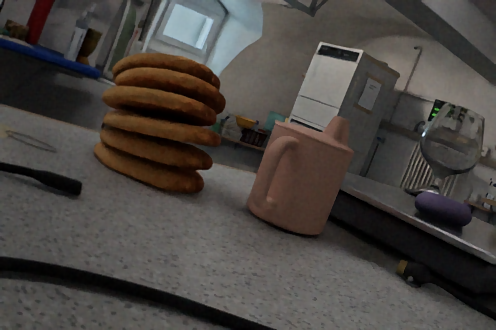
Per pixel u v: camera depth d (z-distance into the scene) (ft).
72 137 1.307
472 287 1.372
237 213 1.321
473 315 1.234
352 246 1.500
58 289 0.510
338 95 14.795
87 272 0.558
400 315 1.018
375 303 1.035
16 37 4.169
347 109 14.922
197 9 17.698
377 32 17.959
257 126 19.161
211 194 1.411
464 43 11.996
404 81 17.315
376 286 1.168
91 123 5.983
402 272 1.352
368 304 1.010
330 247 1.375
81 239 0.688
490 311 1.271
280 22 17.149
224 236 1.065
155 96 1.172
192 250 0.889
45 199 0.756
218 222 1.154
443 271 1.432
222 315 0.646
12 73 4.821
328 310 0.884
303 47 18.660
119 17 5.041
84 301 0.522
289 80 19.568
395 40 17.909
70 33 5.318
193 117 1.297
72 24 5.294
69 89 5.581
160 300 0.614
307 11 9.642
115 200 0.957
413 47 17.365
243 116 18.937
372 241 1.703
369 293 1.090
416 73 17.080
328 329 0.796
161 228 0.928
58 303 0.481
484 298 1.480
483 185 14.891
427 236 1.486
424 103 16.658
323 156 1.335
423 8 10.443
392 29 17.462
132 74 1.224
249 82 18.569
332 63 15.215
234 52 17.788
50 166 0.945
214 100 1.353
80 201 0.845
